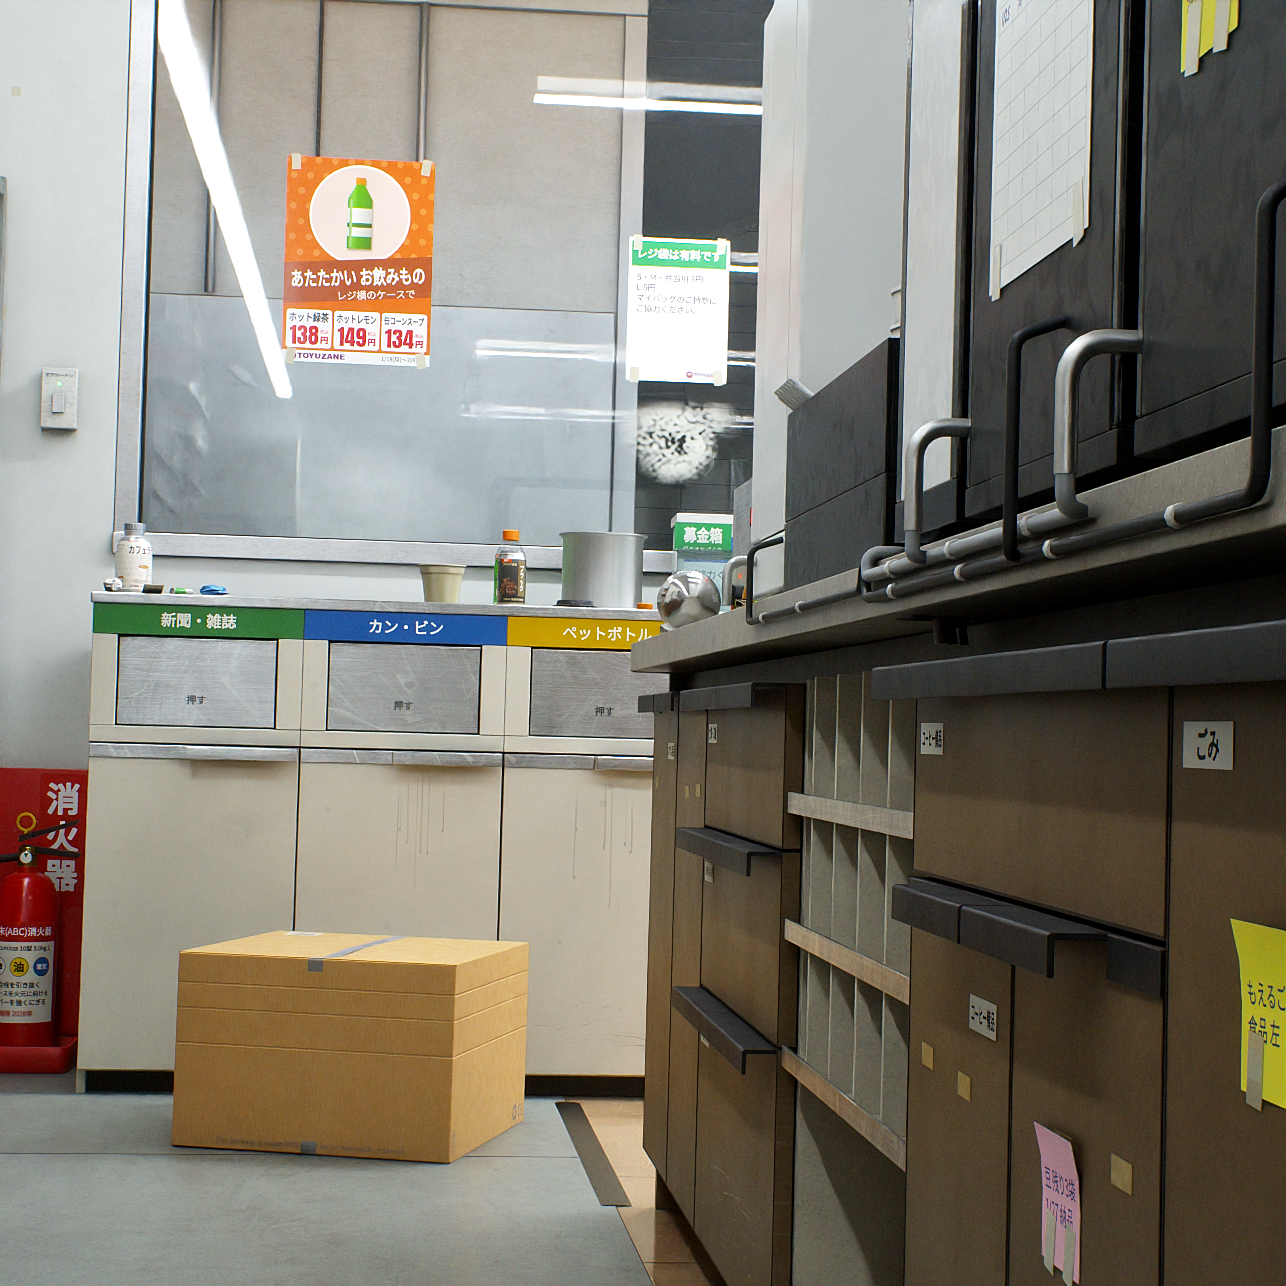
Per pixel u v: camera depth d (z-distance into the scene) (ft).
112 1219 10.933
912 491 5.082
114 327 16.281
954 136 5.277
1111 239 4.088
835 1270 7.707
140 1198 11.425
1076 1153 4.427
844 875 6.991
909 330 5.674
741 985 8.555
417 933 14.751
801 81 7.649
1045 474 4.451
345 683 14.776
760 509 8.215
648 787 14.925
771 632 7.363
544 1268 10.160
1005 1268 4.889
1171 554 3.691
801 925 7.434
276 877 14.676
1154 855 4.032
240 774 14.674
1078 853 4.470
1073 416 3.943
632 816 14.909
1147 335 3.875
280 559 16.328
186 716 14.672
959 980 5.353
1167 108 3.813
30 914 15.419
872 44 7.593
